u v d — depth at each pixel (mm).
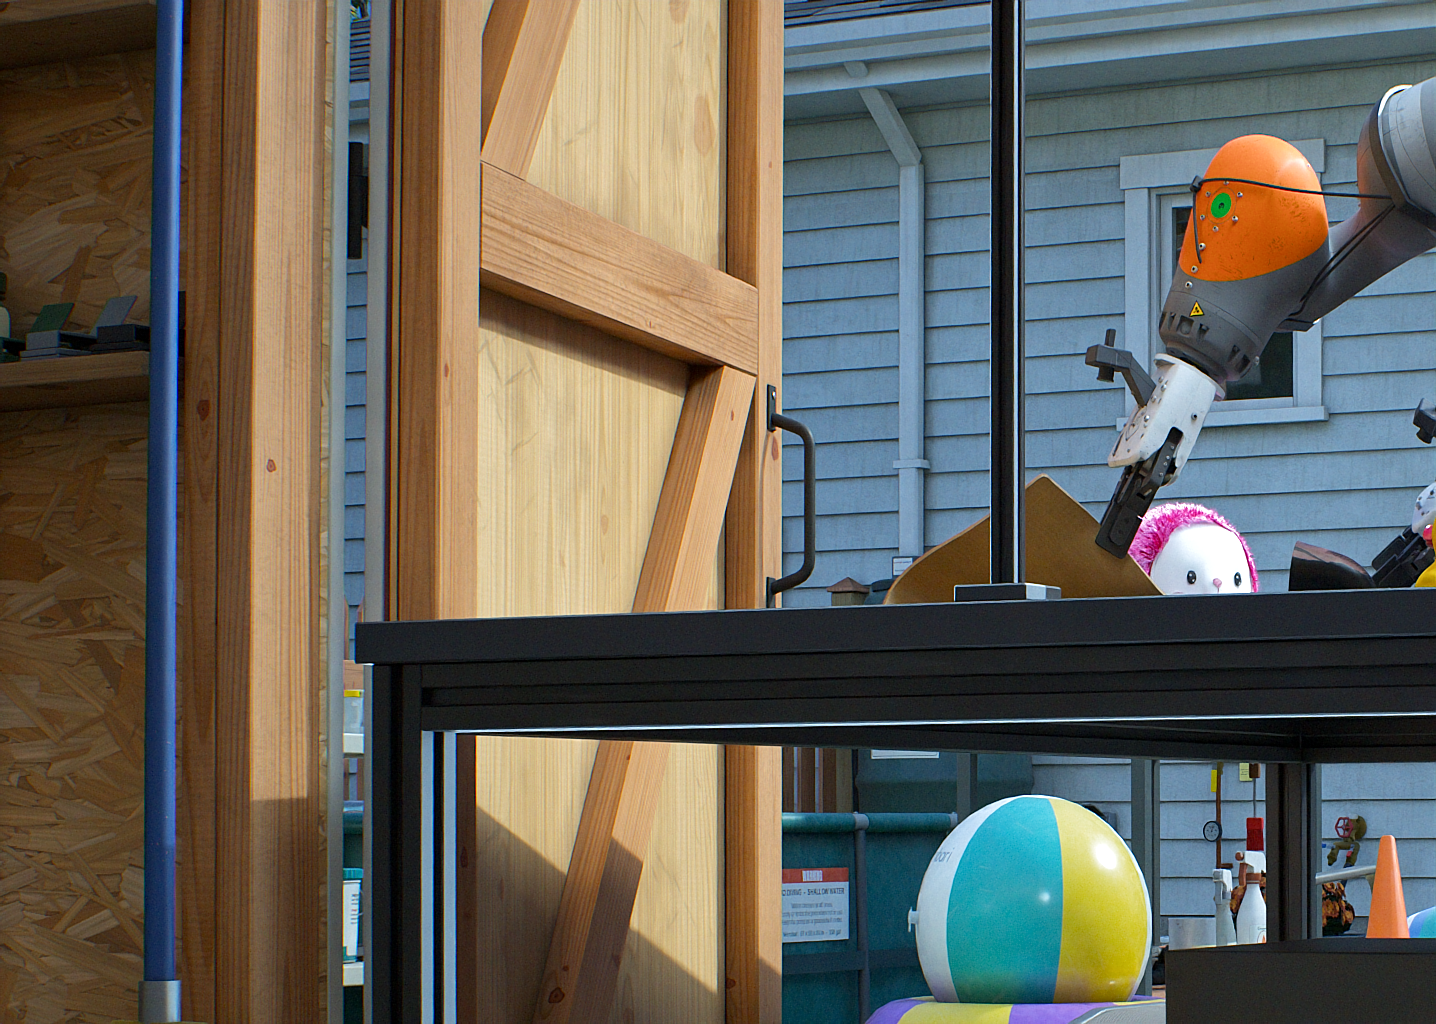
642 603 3669
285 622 3006
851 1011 9678
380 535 3090
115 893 3137
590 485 3552
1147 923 6149
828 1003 9559
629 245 3554
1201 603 2622
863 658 2741
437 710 2894
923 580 3496
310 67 3041
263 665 2980
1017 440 2724
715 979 3915
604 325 3532
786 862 9415
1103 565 3488
